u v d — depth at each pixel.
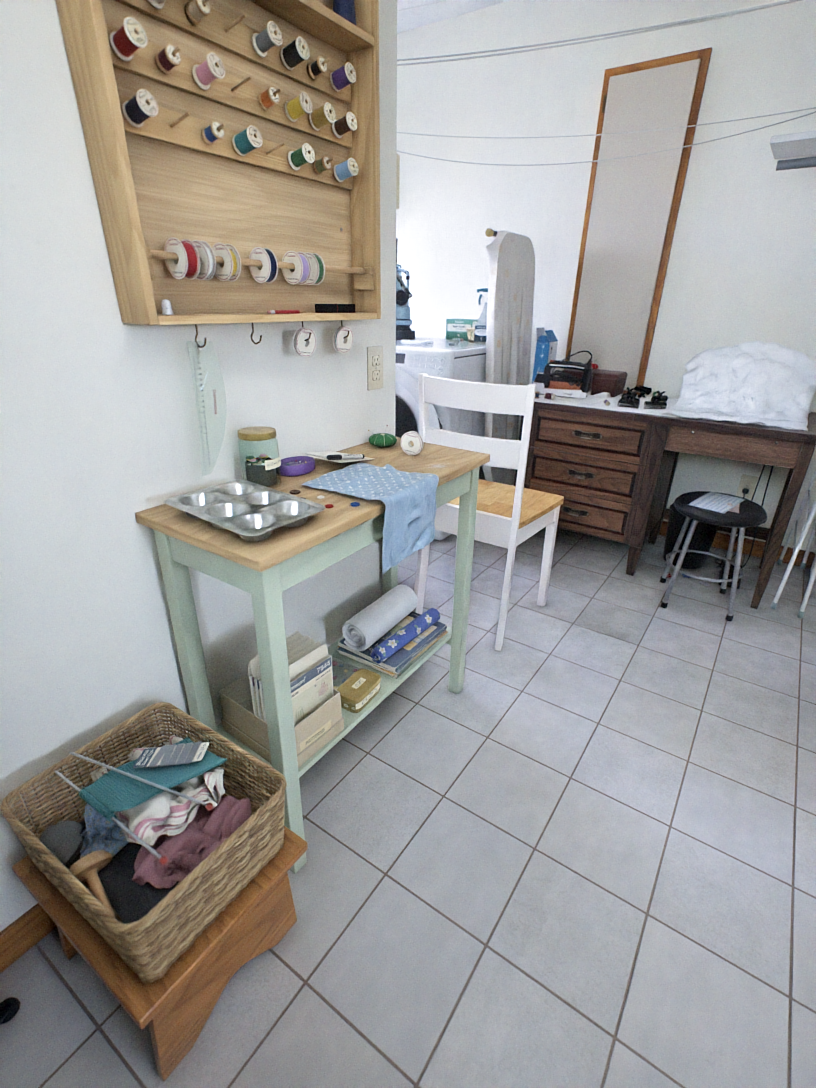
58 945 1.076
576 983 1.030
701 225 2.446
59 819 0.988
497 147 2.811
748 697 1.780
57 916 0.887
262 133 1.042
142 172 0.885
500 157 2.819
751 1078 0.917
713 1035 0.966
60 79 0.776
